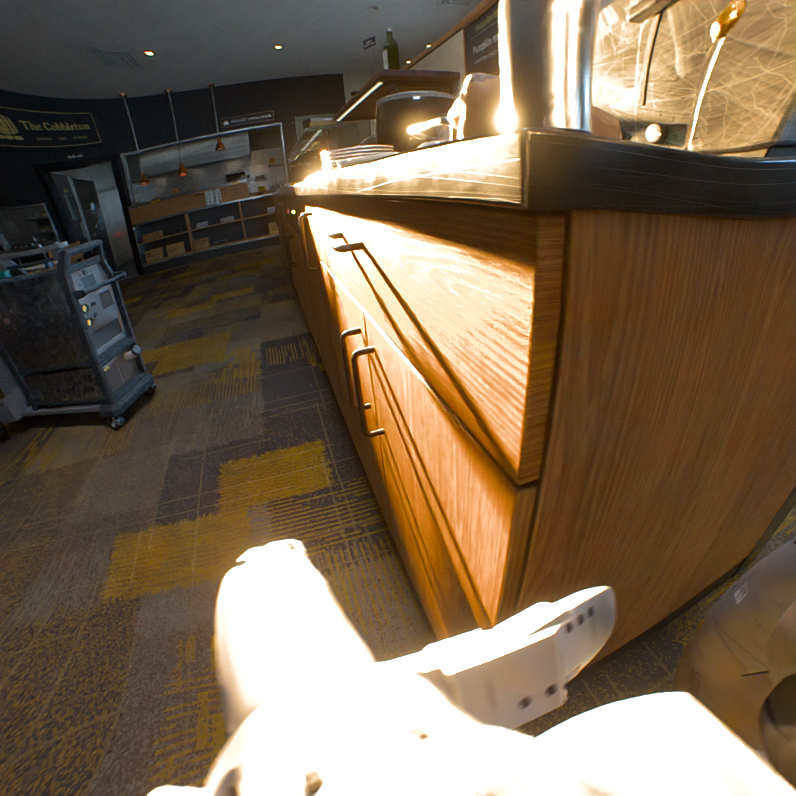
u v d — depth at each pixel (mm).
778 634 132
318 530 1121
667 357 263
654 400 280
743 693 254
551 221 186
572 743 142
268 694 70
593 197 170
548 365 229
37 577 942
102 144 4980
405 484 645
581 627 114
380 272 493
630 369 253
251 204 6327
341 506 1201
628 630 597
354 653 86
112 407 1605
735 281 255
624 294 220
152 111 5030
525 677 96
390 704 56
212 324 2921
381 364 611
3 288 1338
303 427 1592
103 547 1054
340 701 57
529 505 289
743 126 274
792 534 884
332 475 1329
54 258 1377
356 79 5842
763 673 233
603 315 222
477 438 323
